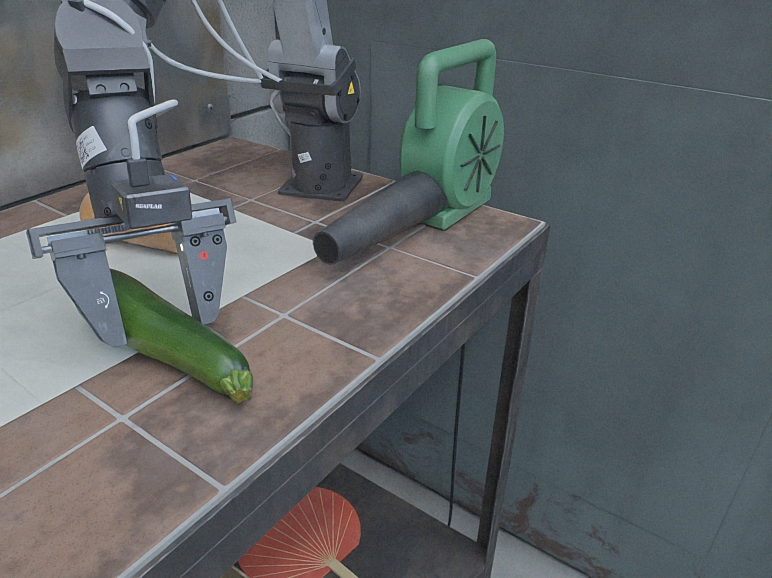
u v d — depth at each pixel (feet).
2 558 1.112
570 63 2.631
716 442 2.949
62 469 1.295
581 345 3.175
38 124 2.458
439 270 2.054
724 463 2.969
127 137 1.464
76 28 1.389
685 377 2.907
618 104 2.578
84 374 1.558
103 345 1.664
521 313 2.664
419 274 2.029
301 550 3.418
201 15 2.051
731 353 2.729
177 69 2.901
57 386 1.517
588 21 2.518
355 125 3.461
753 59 2.237
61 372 1.563
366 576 3.303
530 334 2.666
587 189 2.812
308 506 3.682
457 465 4.148
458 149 2.156
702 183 2.511
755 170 2.377
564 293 3.108
